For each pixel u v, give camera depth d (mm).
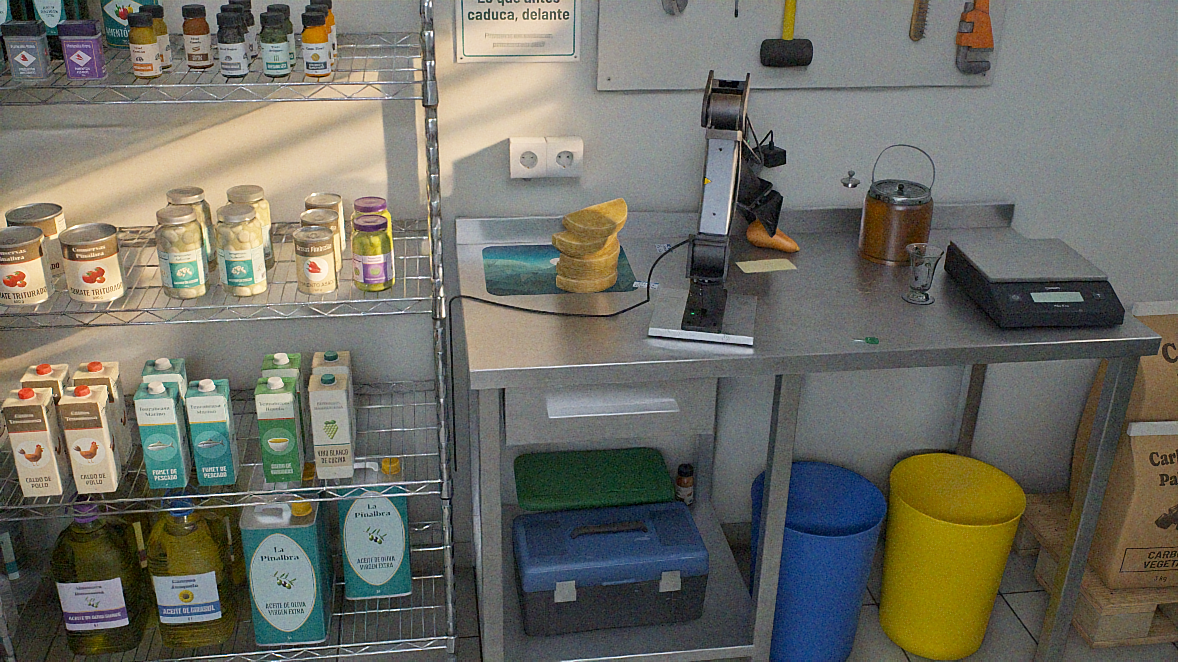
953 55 2470
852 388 2833
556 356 2010
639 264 2411
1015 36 2491
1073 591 2424
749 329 2082
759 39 2392
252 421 2441
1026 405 2933
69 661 2556
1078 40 2516
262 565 2295
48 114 2267
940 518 2749
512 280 2316
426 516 2814
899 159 2579
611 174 2495
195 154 2344
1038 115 2581
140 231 2348
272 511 2308
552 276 2339
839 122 2519
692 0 2336
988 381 2884
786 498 2204
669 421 2044
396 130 2383
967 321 2182
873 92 2500
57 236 2102
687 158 2504
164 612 2325
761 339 2090
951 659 2616
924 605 2558
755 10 2364
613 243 2260
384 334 2583
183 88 2283
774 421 2140
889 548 2610
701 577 2372
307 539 2280
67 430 2115
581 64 2379
